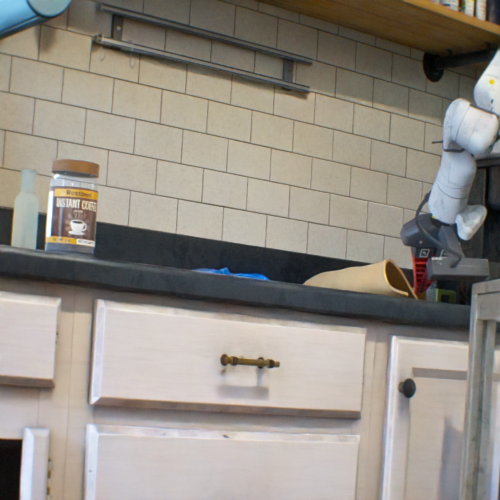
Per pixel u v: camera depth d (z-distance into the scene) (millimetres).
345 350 2209
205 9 2787
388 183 3116
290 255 2897
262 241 2878
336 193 3013
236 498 2063
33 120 2527
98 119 2619
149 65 2697
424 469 2338
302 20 2955
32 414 1859
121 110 2653
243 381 2074
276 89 2906
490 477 2451
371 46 3088
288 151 2927
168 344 1985
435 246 2456
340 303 2189
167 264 2693
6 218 2462
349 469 2213
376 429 2279
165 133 2721
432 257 2340
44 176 2541
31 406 1859
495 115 2290
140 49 2655
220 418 2069
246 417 2101
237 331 2067
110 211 2636
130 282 1933
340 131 3024
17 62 2503
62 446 1890
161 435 1977
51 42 2551
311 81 2970
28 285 1858
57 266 1856
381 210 3101
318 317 2198
